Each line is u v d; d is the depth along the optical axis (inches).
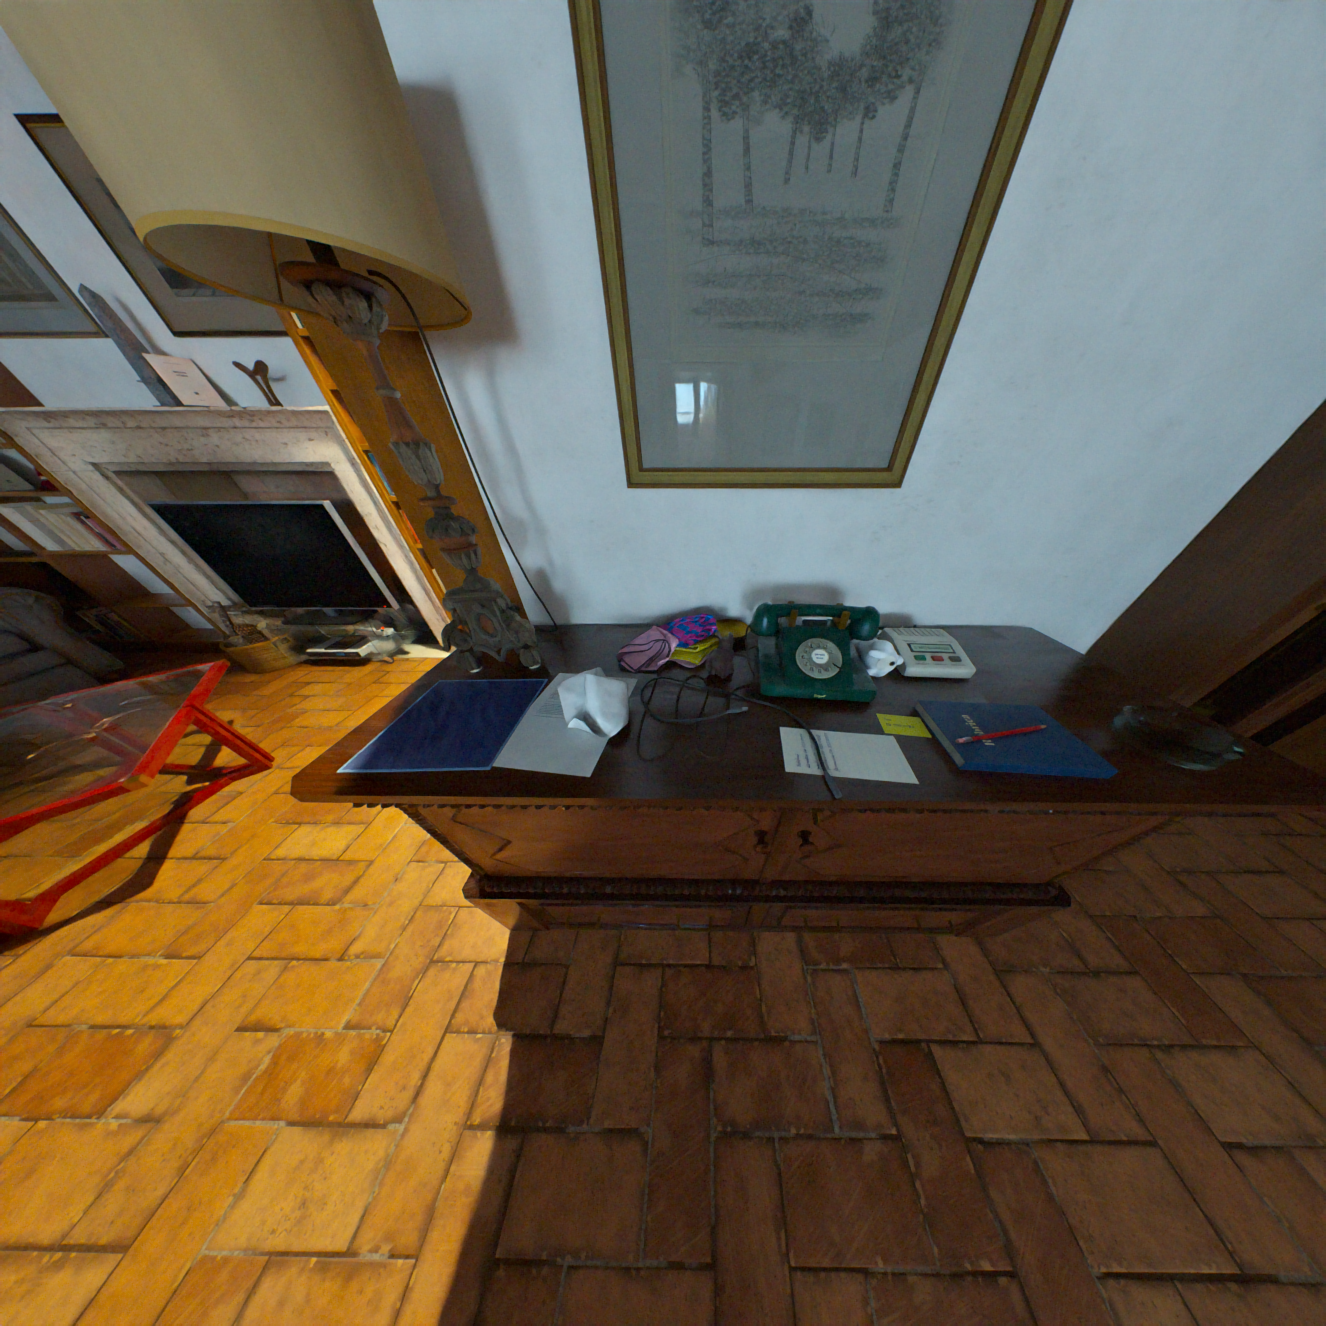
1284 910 37.69
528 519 27.22
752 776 17.29
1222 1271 20.96
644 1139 25.04
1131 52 14.42
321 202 10.73
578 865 26.35
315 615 77.94
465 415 22.85
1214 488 25.18
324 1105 26.36
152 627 84.43
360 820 47.13
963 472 24.70
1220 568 26.07
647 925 34.54
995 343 20.27
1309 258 18.01
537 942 35.24
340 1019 30.40
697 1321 19.75
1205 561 26.85
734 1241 21.77
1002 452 23.87
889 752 18.66
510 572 30.78
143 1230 22.10
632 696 23.12
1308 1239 21.82
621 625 33.76
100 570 77.06
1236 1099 26.58
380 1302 20.20
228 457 59.65
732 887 27.79
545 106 15.40
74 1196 23.11
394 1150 24.66
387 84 11.45
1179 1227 22.15
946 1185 23.44
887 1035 29.55
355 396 22.68
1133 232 17.52
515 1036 29.53
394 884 40.05
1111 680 24.75
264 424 56.31
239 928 36.30
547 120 15.63
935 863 25.24
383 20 14.16
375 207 11.55
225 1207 22.76
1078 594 30.95
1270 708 29.70
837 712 21.65
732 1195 23.13
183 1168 24.02
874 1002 31.33
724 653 24.18
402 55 14.65
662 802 16.40
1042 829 21.43
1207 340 20.08
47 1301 20.23
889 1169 23.97
